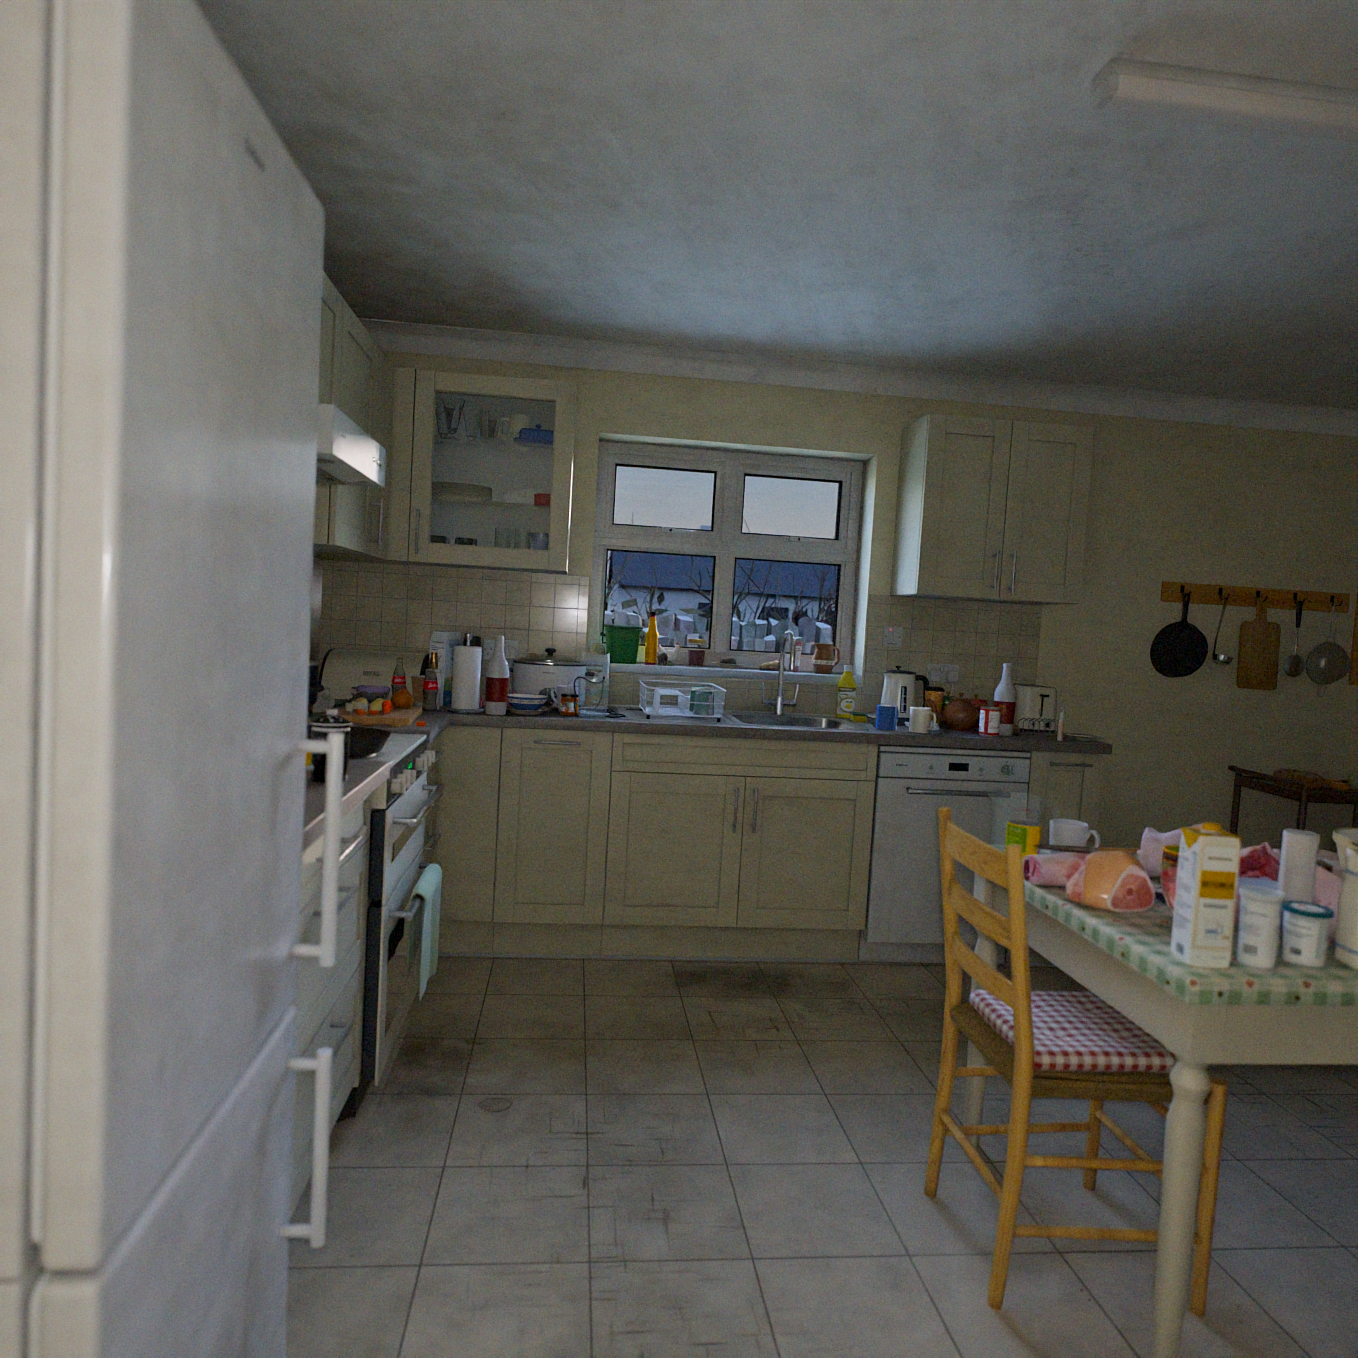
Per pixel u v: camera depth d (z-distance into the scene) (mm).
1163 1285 1585
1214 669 4289
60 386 771
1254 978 1523
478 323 3670
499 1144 2261
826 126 2084
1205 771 4317
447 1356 1612
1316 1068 2943
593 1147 2272
